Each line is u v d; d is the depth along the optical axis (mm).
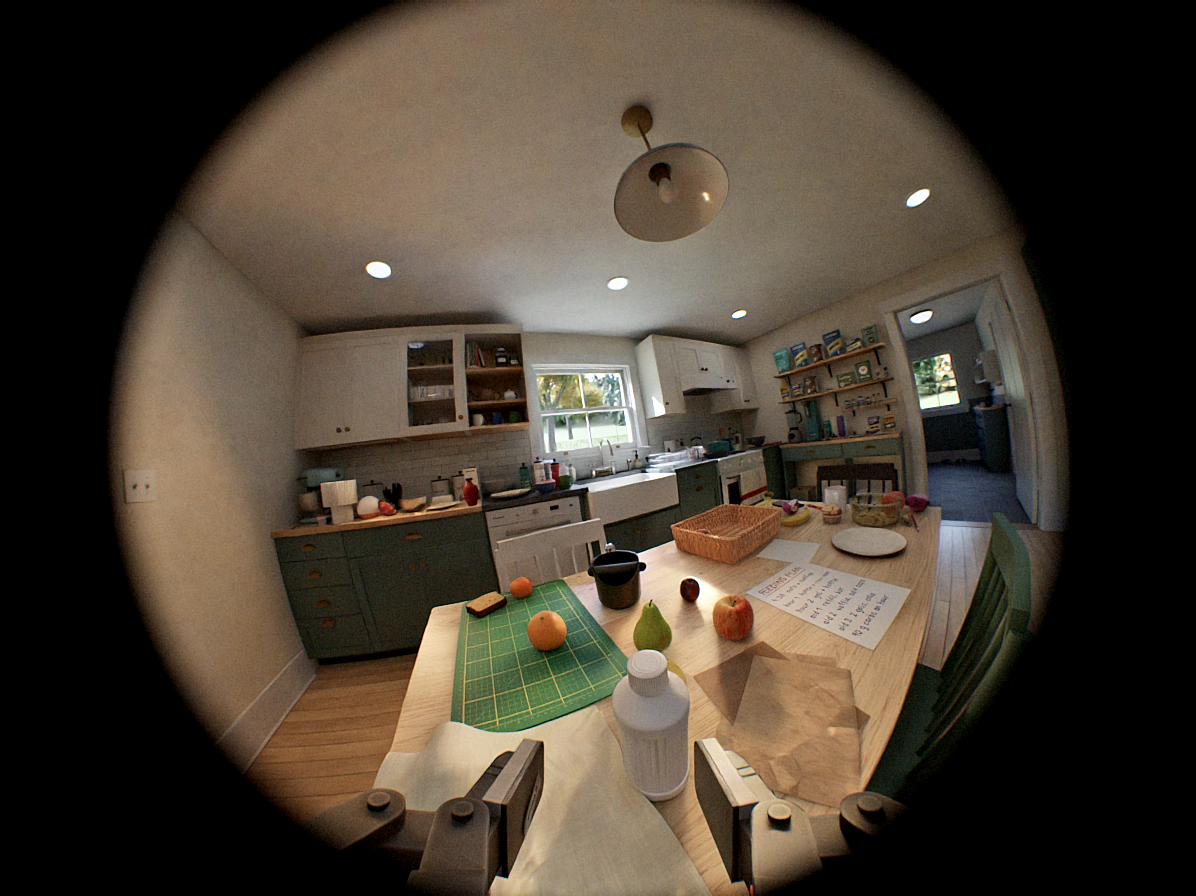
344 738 551
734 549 633
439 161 647
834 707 180
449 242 1071
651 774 143
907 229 906
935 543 375
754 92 461
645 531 1802
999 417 1522
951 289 1029
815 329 2237
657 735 143
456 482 1753
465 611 564
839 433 2027
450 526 1336
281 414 1079
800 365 2365
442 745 173
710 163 493
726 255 1433
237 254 575
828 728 159
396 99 387
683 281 1736
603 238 1254
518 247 1227
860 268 1406
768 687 247
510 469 2083
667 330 2606
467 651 411
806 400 2302
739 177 843
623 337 2679
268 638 663
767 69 375
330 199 608
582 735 235
